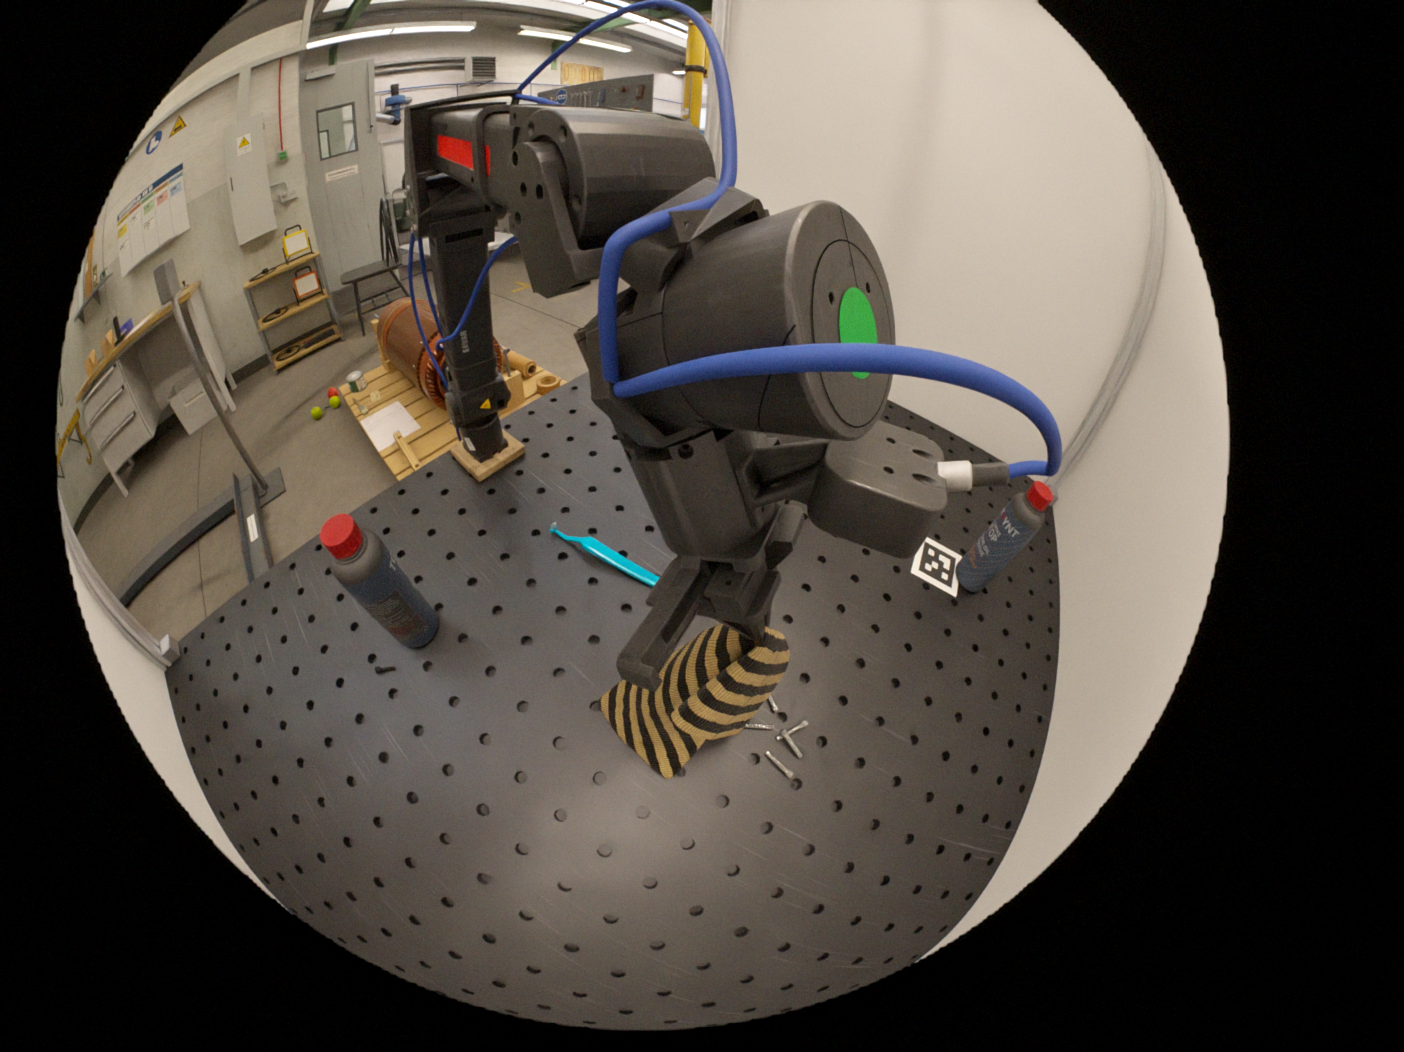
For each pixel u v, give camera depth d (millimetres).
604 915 174
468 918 144
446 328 385
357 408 1615
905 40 353
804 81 524
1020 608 375
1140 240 219
